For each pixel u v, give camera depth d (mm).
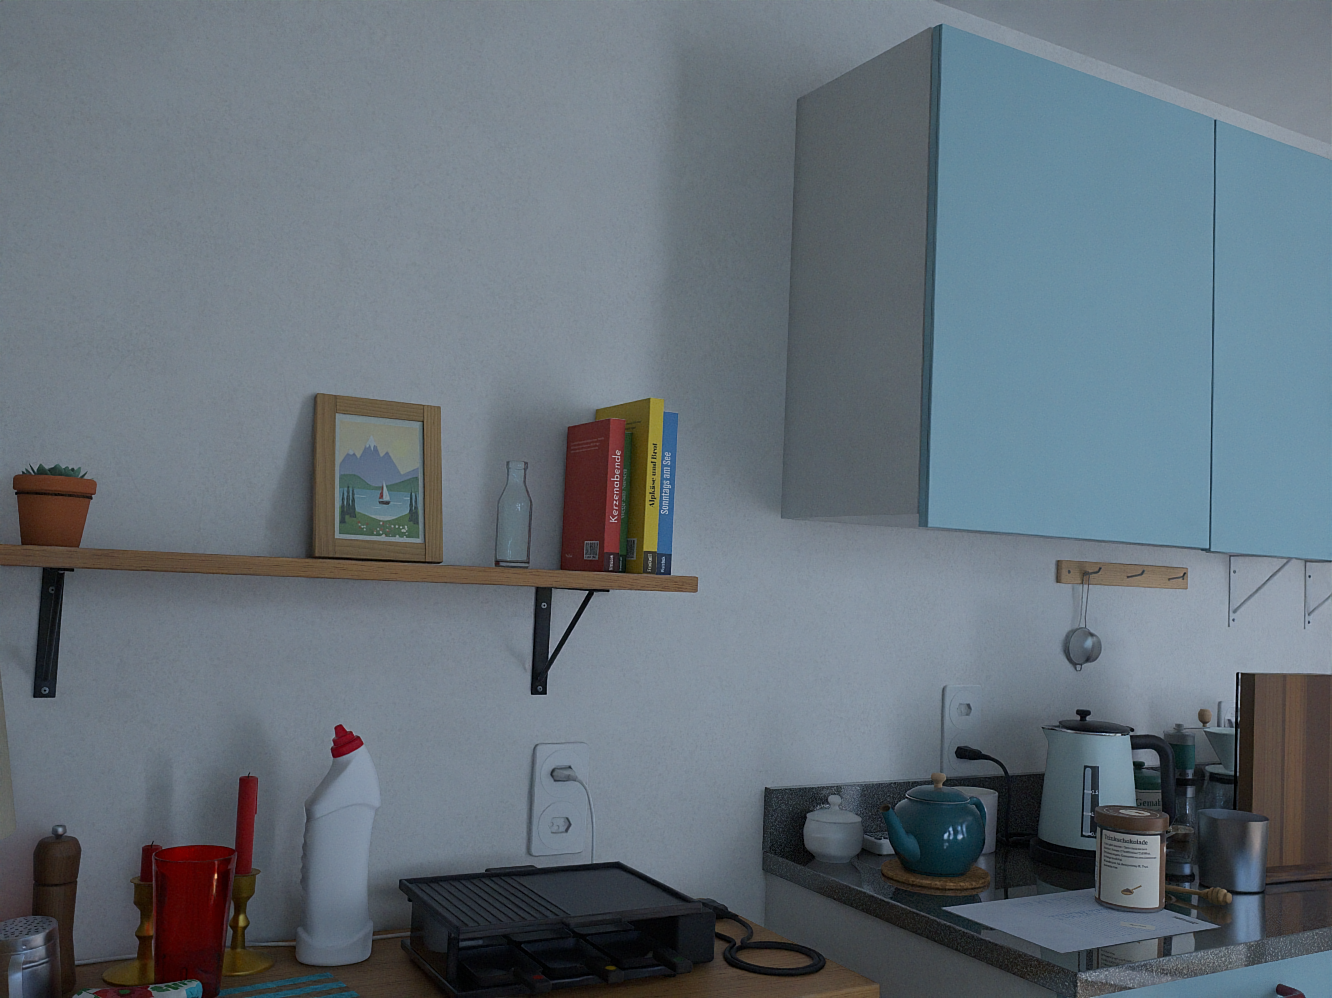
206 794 1520
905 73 1765
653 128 1872
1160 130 1924
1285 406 2057
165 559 1302
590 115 1820
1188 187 1953
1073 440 1801
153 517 1501
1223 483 1969
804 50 2020
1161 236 1916
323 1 1628
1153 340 1897
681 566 1869
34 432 1440
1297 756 1913
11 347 1431
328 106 1626
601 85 1831
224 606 1539
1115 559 2344
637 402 1677
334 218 1625
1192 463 1932
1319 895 1775
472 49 1731
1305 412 2085
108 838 1463
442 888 1506
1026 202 1771
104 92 1490
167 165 1524
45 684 1432
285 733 1570
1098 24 2223
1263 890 1793
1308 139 2704
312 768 1585
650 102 1871
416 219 1681
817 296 1918
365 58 1653
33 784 1425
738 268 1940
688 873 1856
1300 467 2072
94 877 1454
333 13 1634
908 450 1700
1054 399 1785
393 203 1666
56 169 1461
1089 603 2305
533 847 1723
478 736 1699
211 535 1534
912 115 1744
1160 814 1679
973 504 1699
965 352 1702
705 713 1881
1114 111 1873
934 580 2117
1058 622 2262
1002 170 1750
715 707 1890
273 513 1573
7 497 1423
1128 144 1886
